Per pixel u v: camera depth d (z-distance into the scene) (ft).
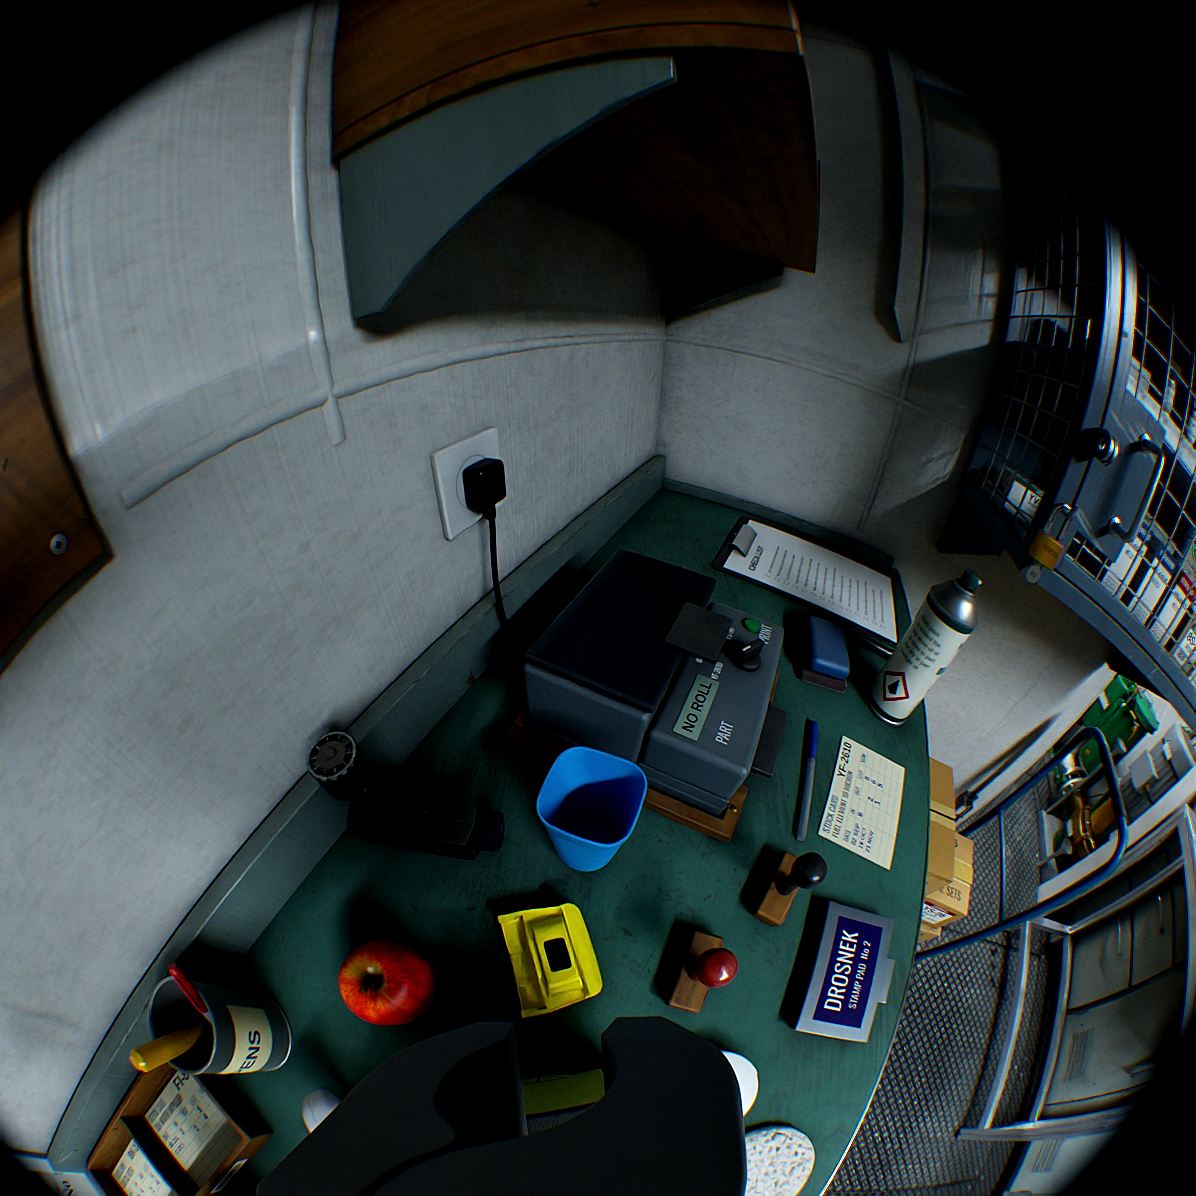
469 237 0.672
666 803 1.123
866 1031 0.611
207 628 0.637
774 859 1.028
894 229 0.751
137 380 0.313
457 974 0.855
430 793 1.055
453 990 0.826
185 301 0.299
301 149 0.216
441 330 0.800
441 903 0.981
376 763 1.151
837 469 1.960
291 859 0.927
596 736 1.139
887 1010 0.662
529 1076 0.658
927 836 0.998
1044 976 1.801
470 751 1.304
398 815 1.009
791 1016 0.723
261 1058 0.542
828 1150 0.417
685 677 1.125
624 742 1.089
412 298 0.677
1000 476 1.090
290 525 0.729
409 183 0.327
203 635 0.633
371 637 1.077
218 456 0.521
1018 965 1.940
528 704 1.214
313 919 0.918
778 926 0.897
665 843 1.088
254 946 0.835
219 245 0.273
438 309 0.753
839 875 0.967
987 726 2.212
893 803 1.091
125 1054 0.363
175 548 0.519
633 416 2.009
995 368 0.914
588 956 0.827
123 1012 0.431
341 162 0.288
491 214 0.664
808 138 0.175
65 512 0.280
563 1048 0.731
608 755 0.912
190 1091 0.447
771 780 1.200
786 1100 0.563
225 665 0.701
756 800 1.159
